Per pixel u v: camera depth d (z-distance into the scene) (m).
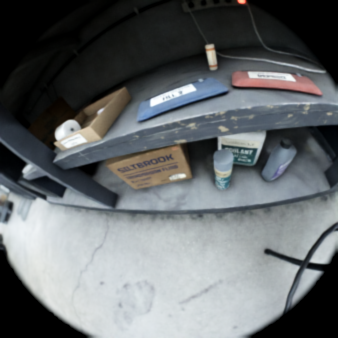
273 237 0.394
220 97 0.205
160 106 0.228
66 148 0.350
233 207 0.462
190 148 0.708
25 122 0.886
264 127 0.194
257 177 0.479
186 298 0.376
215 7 0.295
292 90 0.154
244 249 0.419
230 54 0.377
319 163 0.370
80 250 0.668
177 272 0.456
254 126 0.196
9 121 0.202
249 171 0.508
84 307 0.413
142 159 0.466
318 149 0.400
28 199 1.593
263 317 0.209
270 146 0.529
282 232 0.386
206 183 0.556
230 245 0.450
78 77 0.627
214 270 0.414
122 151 0.292
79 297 0.460
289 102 0.142
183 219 0.591
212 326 0.263
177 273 0.454
